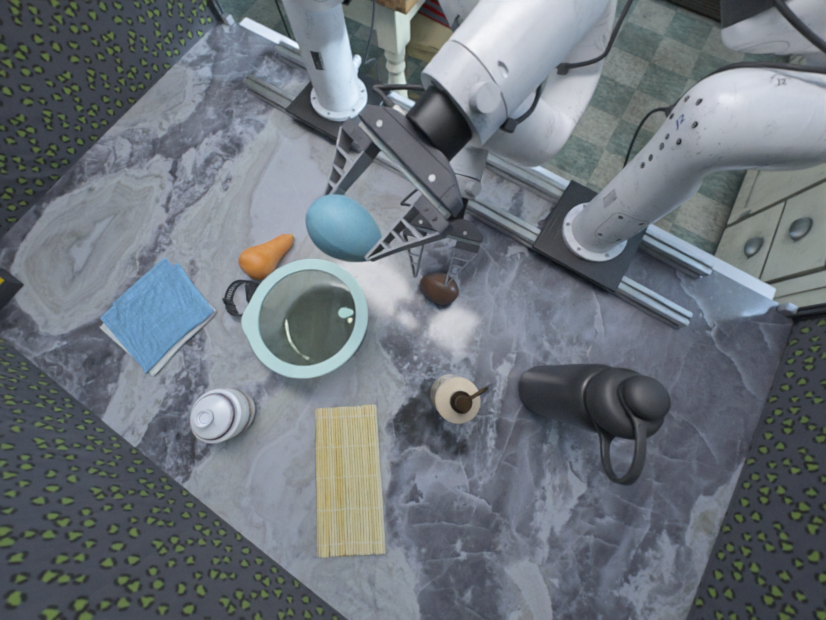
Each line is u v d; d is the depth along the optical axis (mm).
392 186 656
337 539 498
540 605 480
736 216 1280
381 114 256
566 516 509
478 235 452
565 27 205
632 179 413
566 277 604
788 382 530
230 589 413
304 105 663
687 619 472
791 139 293
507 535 503
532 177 622
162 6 665
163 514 456
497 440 537
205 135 693
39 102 586
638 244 579
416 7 962
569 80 366
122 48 647
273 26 1764
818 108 279
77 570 332
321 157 675
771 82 279
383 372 567
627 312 586
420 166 246
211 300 603
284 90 719
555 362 567
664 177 370
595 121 1584
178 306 592
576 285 600
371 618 480
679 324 557
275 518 514
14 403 474
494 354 571
